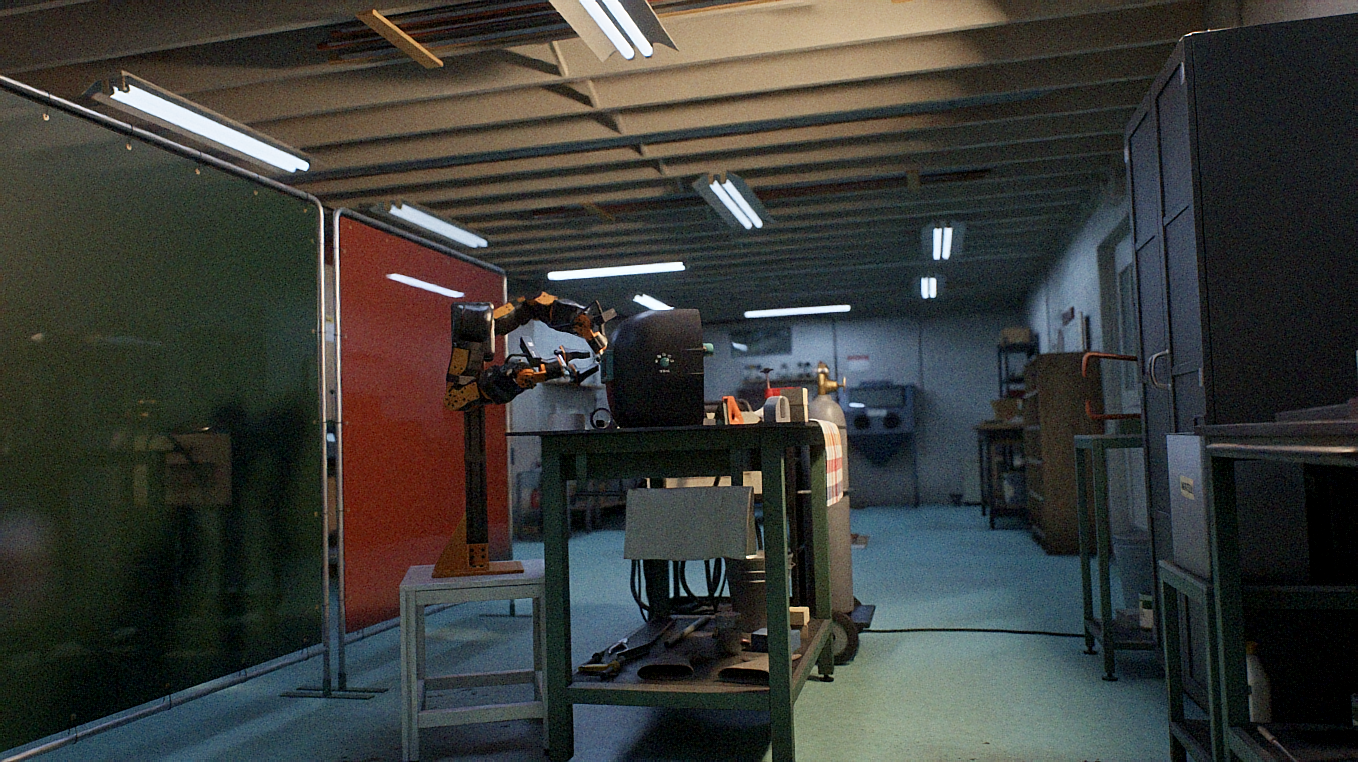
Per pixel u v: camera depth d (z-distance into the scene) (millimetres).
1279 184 2419
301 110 4464
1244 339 2423
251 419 3057
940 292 10348
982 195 6442
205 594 2831
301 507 3279
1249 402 2414
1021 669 3437
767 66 4347
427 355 4155
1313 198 2399
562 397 10388
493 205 6427
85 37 3775
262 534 3083
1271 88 2433
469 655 3972
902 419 11331
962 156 5697
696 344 2489
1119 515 6351
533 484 9646
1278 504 2016
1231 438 1806
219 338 2935
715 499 2370
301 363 3315
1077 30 4029
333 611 5199
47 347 2358
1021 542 7397
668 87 4458
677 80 4448
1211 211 2455
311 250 3398
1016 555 6625
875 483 11955
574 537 8993
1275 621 2379
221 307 2949
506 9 3491
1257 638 2387
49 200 2383
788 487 3739
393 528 3832
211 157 2924
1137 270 3165
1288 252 2408
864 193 6635
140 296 2646
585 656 3882
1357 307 2365
